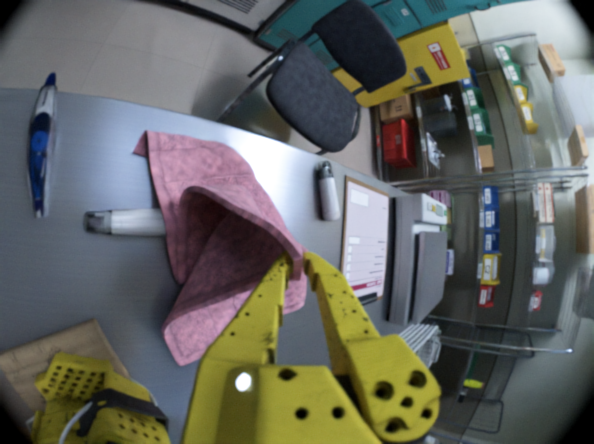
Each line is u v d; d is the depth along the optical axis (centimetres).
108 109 14.3
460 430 116.0
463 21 94.7
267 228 11.0
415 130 206.4
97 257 14.1
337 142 96.7
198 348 19.2
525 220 120.0
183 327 18.3
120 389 9.5
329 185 30.1
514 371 100.0
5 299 6.9
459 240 167.9
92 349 11.8
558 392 53.1
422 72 126.0
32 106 8.7
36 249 10.1
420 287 41.1
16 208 8.6
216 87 105.2
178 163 17.7
